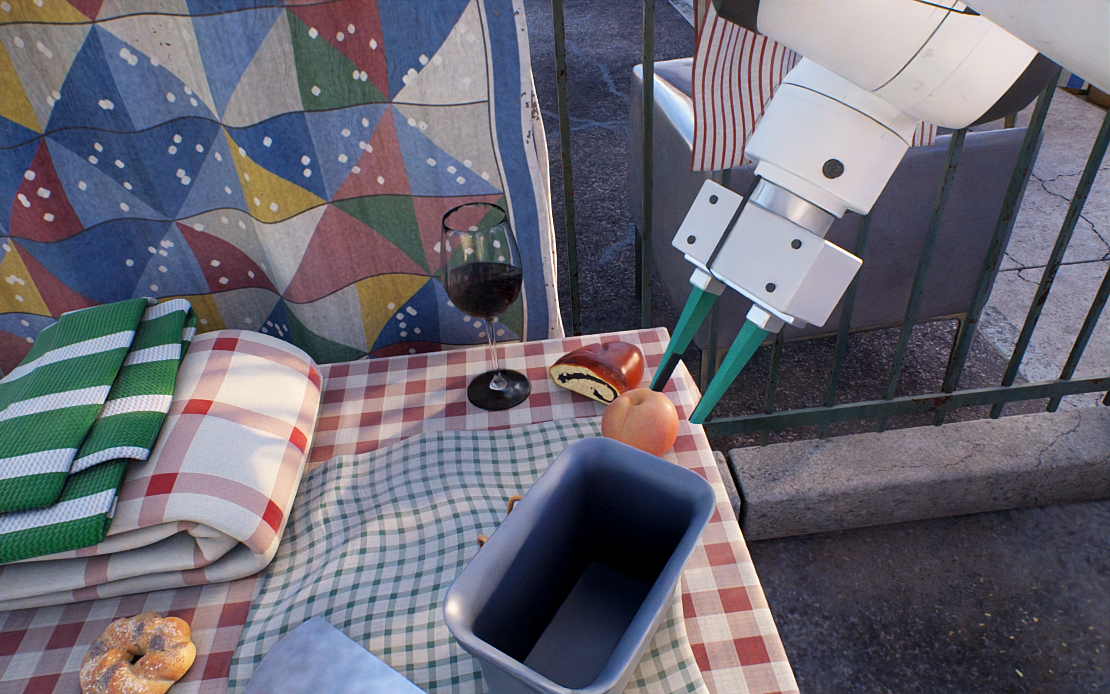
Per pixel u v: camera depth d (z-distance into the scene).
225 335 0.853
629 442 0.762
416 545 0.736
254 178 0.878
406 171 0.928
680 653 0.629
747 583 0.681
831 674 1.379
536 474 0.801
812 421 1.530
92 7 0.775
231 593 0.704
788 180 0.459
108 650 0.634
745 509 1.576
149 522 0.659
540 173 1.008
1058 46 0.194
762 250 0.468
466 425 0.869
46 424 0.709
